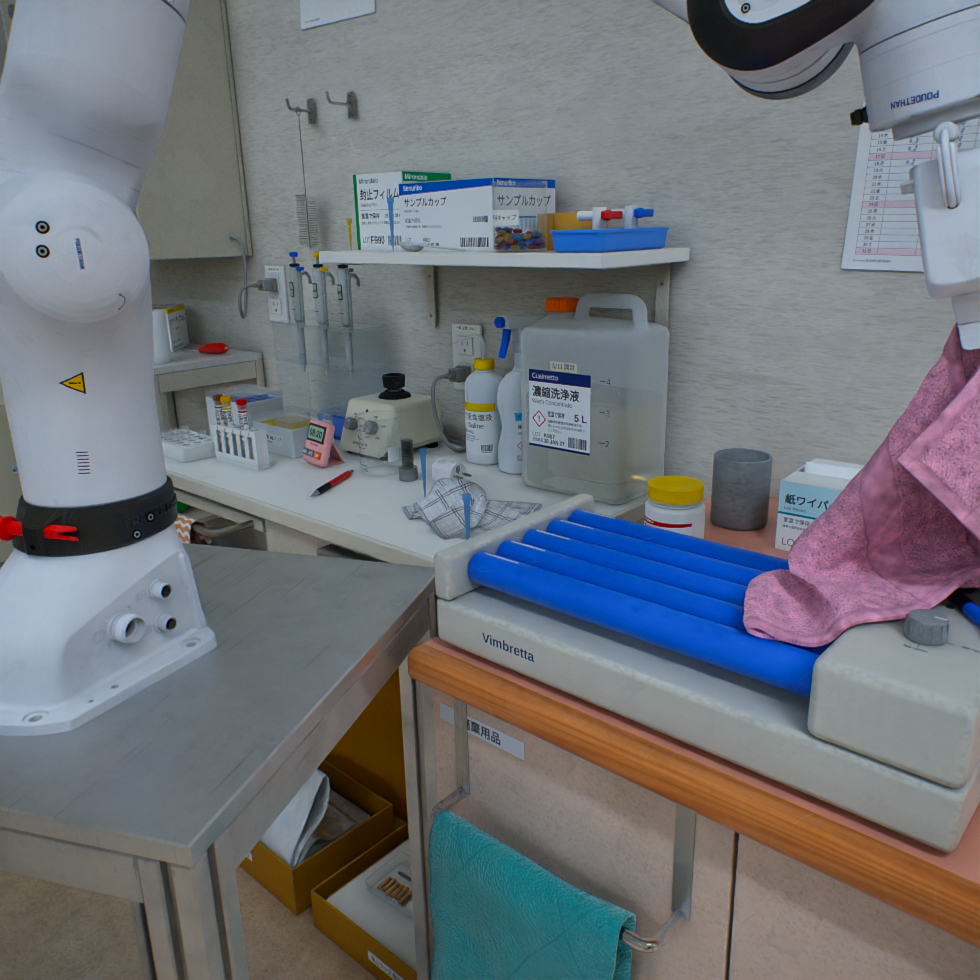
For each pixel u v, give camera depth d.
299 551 1.235
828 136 1.039
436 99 1.433
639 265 1.149
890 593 0.608
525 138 1.332
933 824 0.513
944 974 0.532
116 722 0.627
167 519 0.718
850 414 1.100
